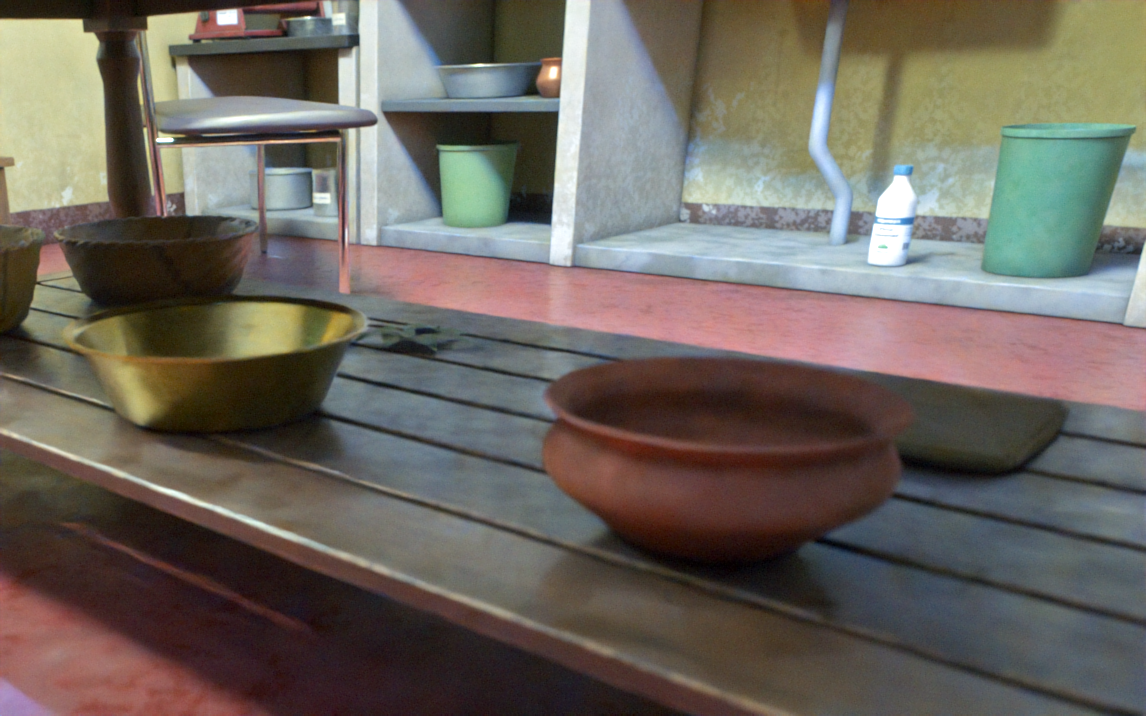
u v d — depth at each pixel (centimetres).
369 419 111.2
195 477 97.1
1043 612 68.8
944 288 251.0
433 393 119.3
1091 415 104.0
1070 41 265.4
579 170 305.3
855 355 215.0
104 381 110.1
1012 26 272.6
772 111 318.1
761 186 326.4
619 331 240.9
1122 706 58.9
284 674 110.0
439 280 304.5
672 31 316.1
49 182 389.3
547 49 361.7
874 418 76.4
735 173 330.7
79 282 170.0
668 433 88.9
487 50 373.2
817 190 315.8
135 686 108.9
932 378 198.4
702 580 74.7
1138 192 264.8
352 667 110.8
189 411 106.3
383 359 133.5
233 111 242.5
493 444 102.6
